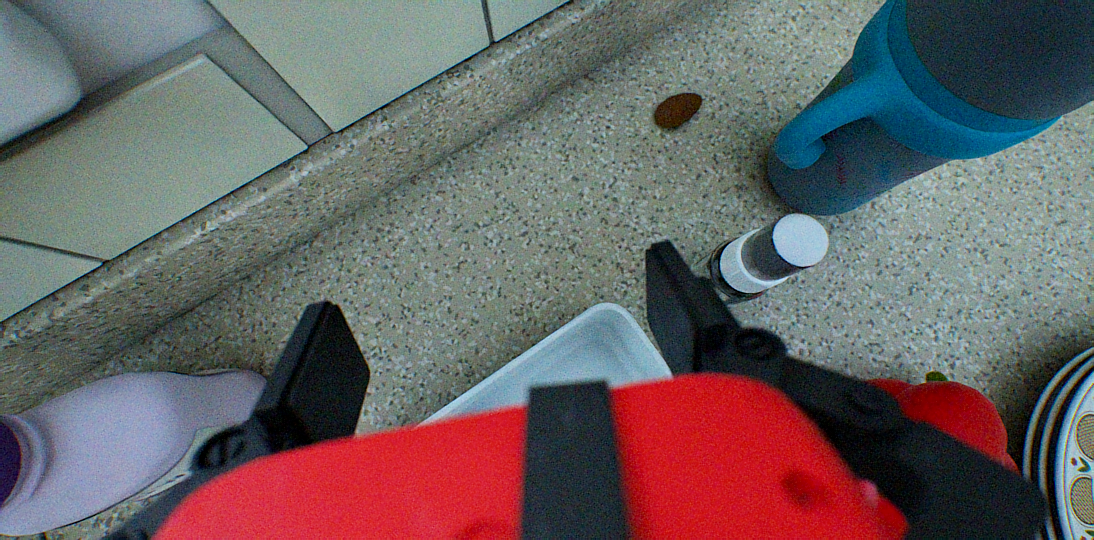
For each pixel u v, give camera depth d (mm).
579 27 253
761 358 97
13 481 145
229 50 161
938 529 72
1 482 142
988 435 187
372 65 201
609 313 230
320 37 175
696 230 281
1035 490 75
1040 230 285
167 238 214
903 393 213
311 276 271
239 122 186
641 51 309
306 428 104
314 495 66
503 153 291
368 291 270
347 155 229
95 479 167
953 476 79
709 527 56
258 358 260
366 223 279
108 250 202
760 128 297
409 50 206
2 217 161
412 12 190
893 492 86
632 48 309
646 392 74
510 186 286
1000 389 263
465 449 69
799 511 57
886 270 278
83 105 150
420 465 67
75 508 170
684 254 278
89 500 171
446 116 250
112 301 219
